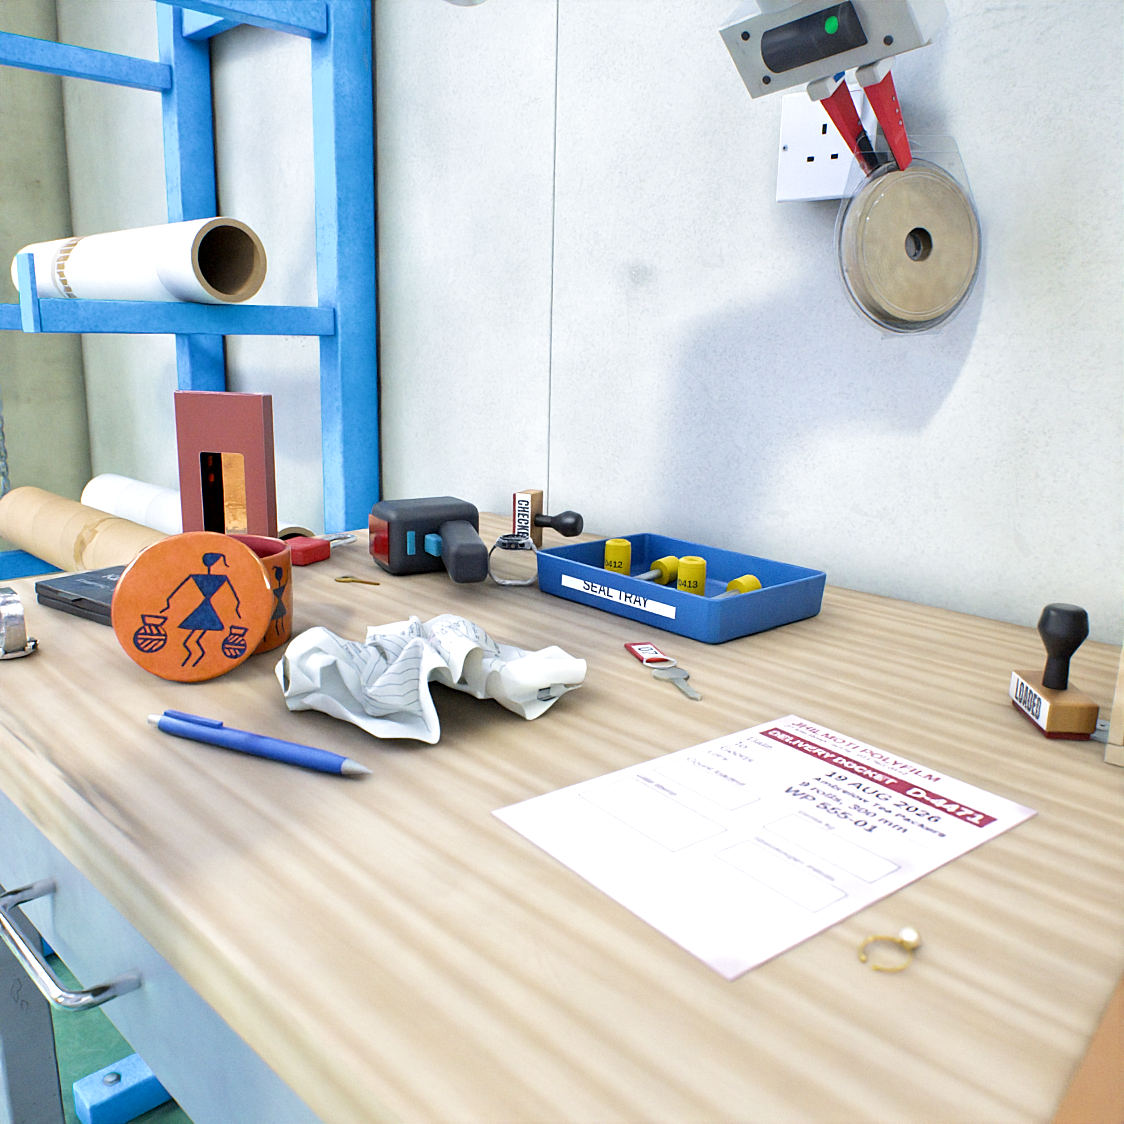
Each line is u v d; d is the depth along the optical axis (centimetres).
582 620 75.8
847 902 38.4
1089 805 47.0
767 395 91.5
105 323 106.9
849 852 42.1
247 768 49.1
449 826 43.8
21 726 53.4
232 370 161.9
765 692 61.3
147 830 42.8
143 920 40.3
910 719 57.4
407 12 118.7
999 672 65.9
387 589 83.5
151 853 40.9
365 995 32.5
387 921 36.6
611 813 45.2
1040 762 51.8
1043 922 37.4
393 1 120.2
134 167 176.6
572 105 102.7
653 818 44.8
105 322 106.9
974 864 41.5
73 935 56.7
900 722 56.9
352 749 51.6
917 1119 27.7
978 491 79.1
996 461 77.7
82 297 134.0
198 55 149.7
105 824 43.2
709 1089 28.7
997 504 78.2
